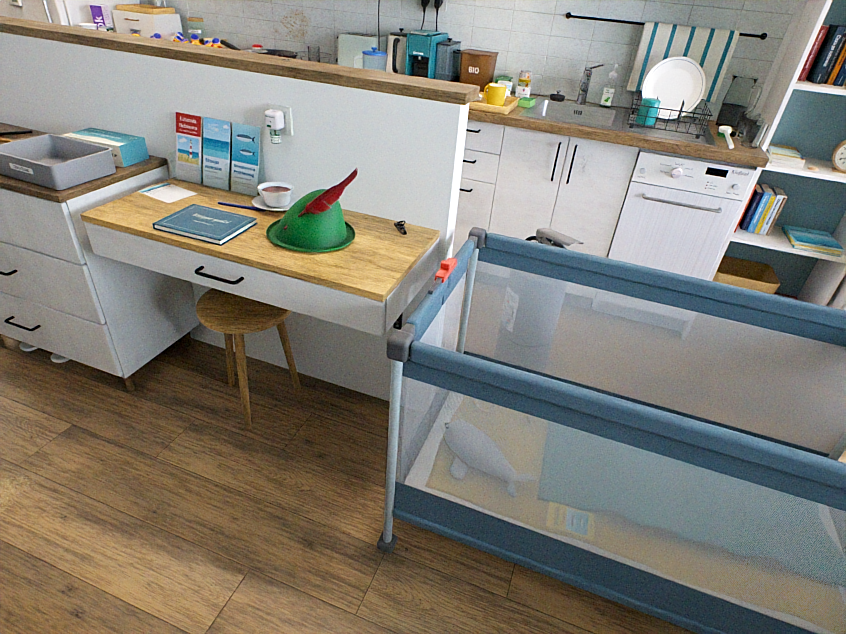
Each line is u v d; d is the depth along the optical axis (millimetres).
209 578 1400
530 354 1739
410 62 2630
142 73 1645
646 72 2451
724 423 1614
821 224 2572
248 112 1581
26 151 1621
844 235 2454
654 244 2338
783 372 1466
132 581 1378
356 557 1480
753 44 2310
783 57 2302
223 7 3090
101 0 2989
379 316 1269
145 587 1368
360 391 2046
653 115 2205
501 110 2267
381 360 1919
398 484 1347
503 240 1549
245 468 1707
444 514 1343
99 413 1857
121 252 1489
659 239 2320
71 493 1582
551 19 2533
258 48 3038
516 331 1712
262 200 1611
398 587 1418
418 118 1405
